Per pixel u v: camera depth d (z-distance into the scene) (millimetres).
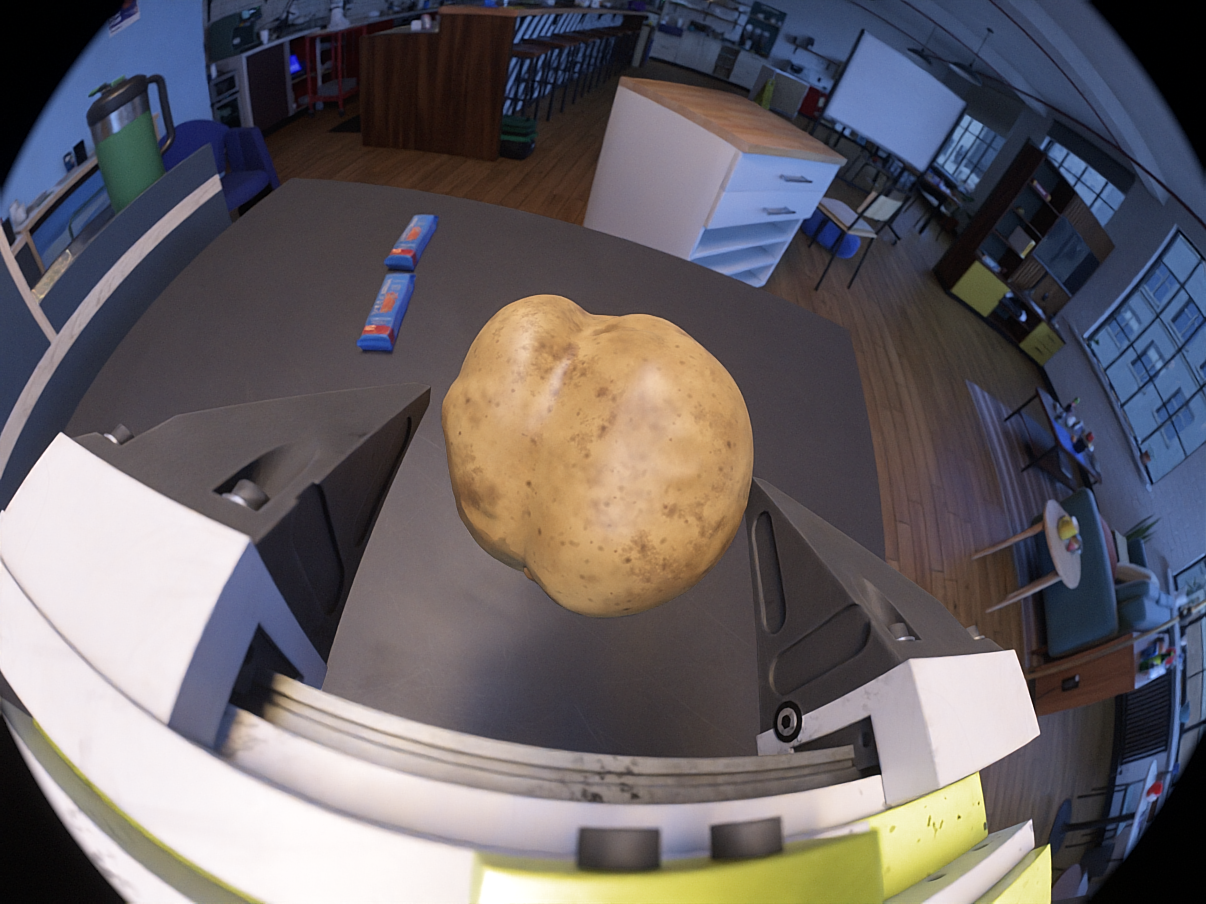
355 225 510
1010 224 2680
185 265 554
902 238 3799
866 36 1978
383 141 2308
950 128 2416
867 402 1995
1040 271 2853
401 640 287
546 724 281
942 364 2502
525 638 311
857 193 4213
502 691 286
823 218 2682
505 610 319
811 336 594
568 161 2623
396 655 280
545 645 312
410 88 1964
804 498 438
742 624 353
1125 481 2023
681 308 548
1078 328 2803
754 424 474
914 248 3765
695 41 5878
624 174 1496
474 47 1733
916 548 1598
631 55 5284
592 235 595
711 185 1231
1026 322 3218
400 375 403
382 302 416
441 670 283
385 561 313
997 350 3137
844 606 64
